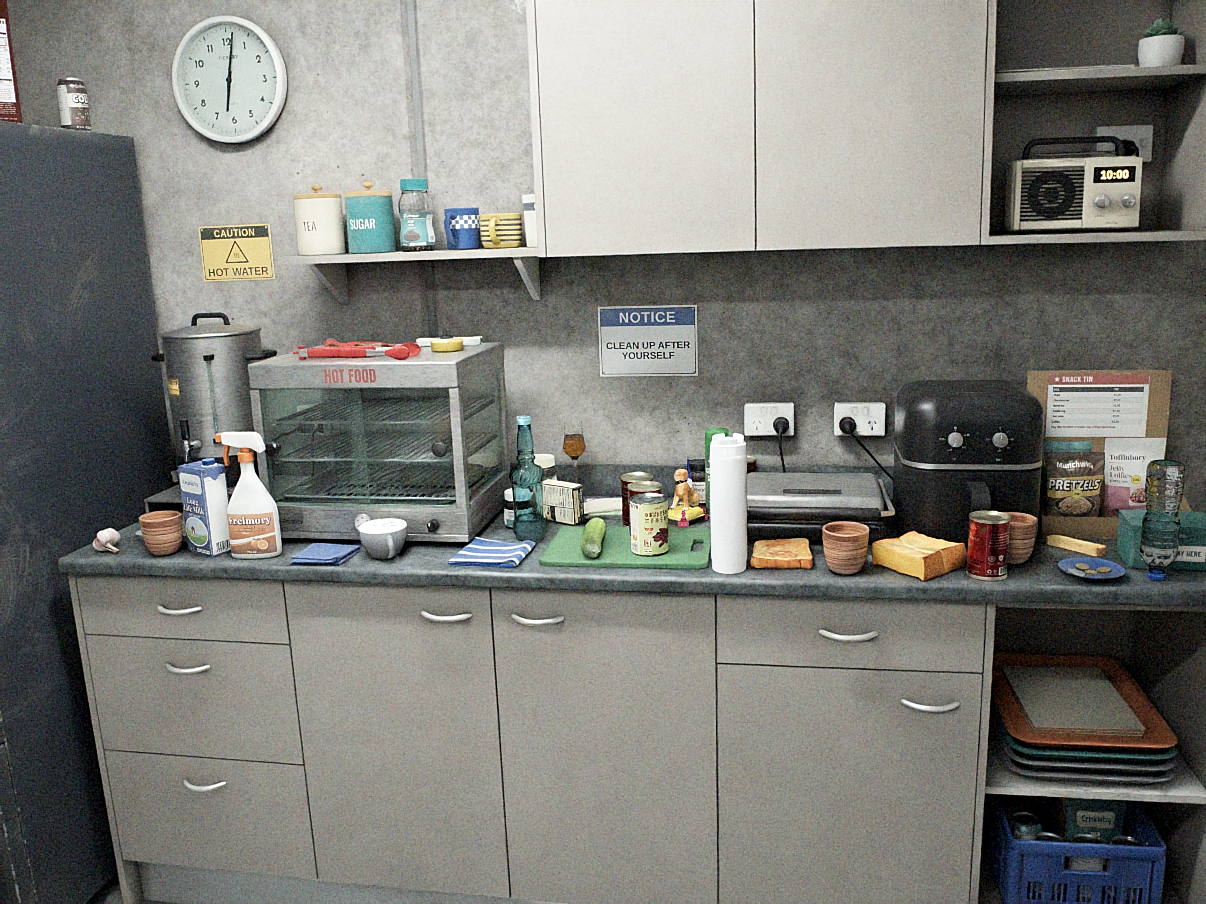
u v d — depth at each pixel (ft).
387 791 7.062
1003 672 7.366
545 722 6.721
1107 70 6.216
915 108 6.341
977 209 6.405
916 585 6.012
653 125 6.648
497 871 7.045
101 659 7.257
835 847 6.546
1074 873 6.454
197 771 7.320
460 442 6.828
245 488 6.826
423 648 6.763
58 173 7.350
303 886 7.578
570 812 6.837
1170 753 6.256
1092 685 7.065
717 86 6.523
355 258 7.553
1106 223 6.543
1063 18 6.893
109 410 7.947
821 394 7.810
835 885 6.606
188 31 8.073
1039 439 6.383
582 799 6.799
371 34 7.820
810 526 6.738
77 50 8.275
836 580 6.116
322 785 7.149
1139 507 7.075
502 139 7.819
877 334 7.637
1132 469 7.056
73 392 7.536
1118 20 6.834
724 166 6.625
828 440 7.877
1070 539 6.524
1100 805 6.881
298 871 7.353
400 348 6.882
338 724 7.013
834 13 6.304
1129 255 7.201
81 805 7.608
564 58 6.655
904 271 7.504
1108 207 6.520
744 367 7.870
